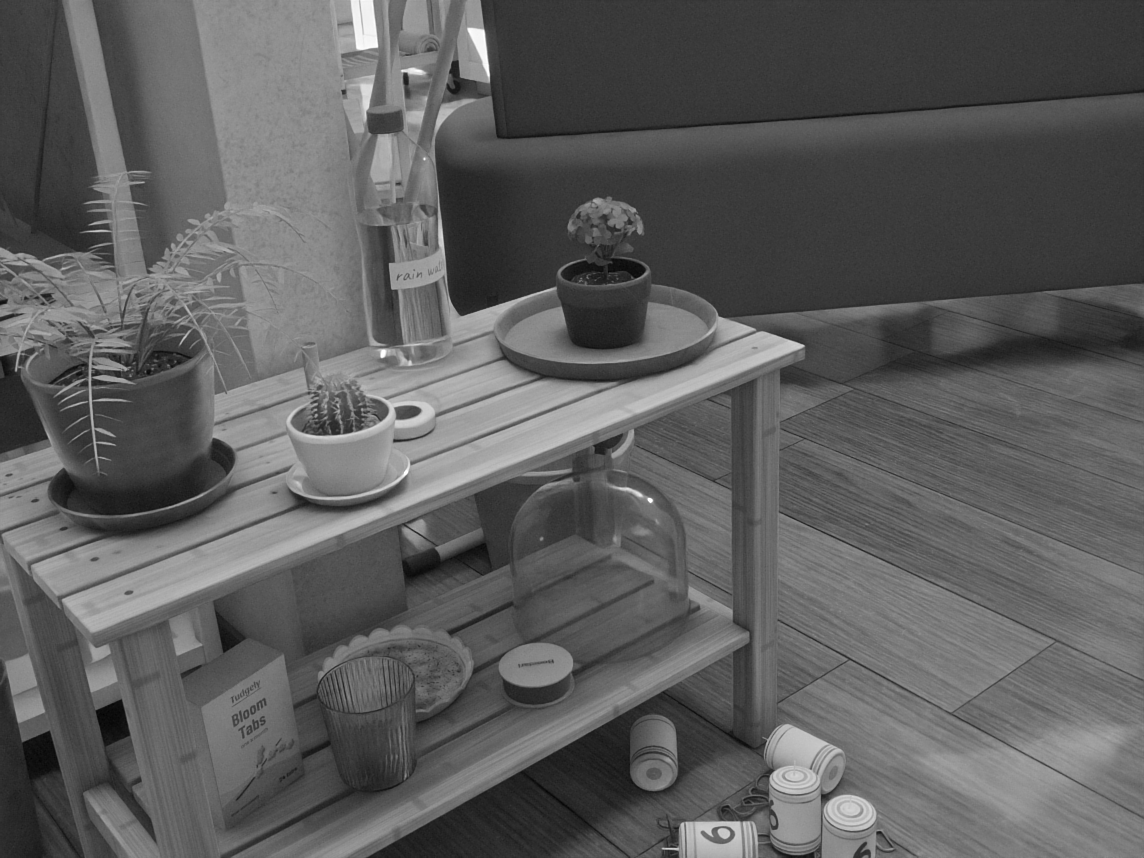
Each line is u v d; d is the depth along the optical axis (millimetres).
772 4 2000
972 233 2150
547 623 1401
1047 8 2042
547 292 1373
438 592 1752
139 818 1387
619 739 1459
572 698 1282
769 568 1349
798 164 2079
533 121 2072
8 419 1457
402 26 4871
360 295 1304
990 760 1395
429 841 1332
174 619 1570
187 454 1007
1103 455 1995
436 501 1032
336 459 1000
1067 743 1412
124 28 1257
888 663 1557
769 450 1292
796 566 1761
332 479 1013
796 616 1655
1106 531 1797
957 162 2099
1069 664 1536
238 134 1175
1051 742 1415
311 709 1290
